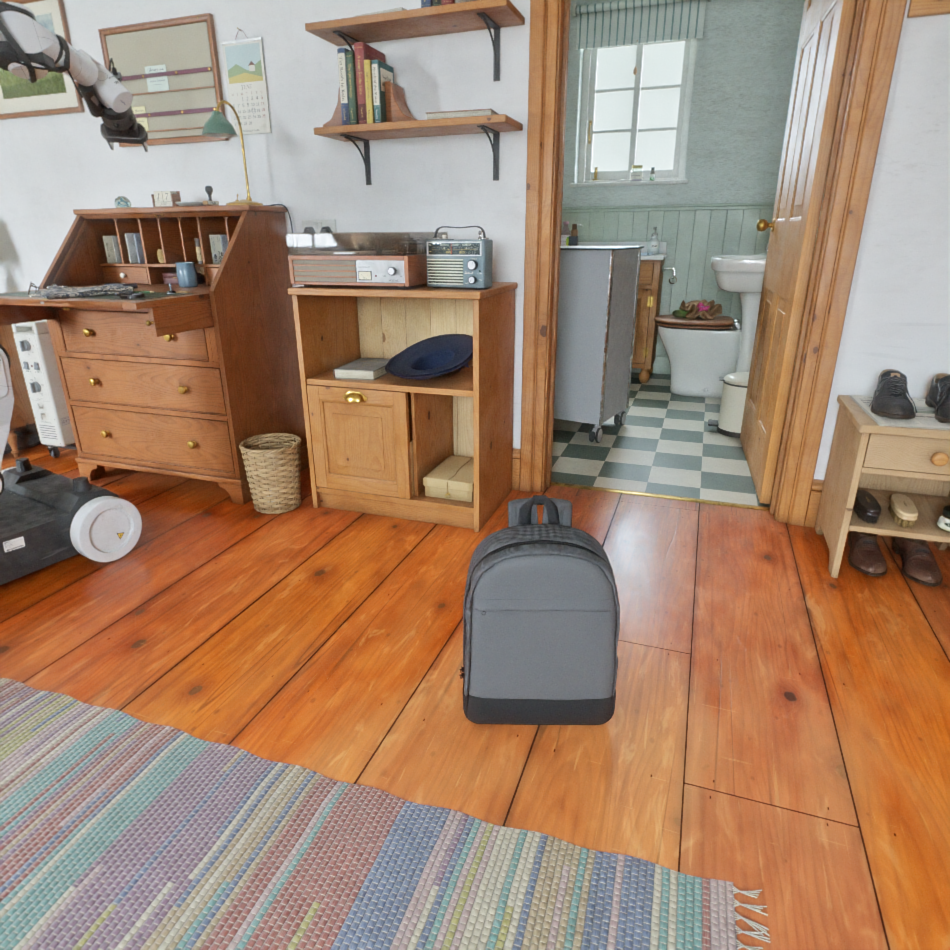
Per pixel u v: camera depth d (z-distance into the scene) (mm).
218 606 1739
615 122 4216
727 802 1129
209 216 2312
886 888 980
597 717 1288
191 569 1933
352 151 2296
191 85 2405
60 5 2476
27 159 2796
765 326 2636
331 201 2386
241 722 1325
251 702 1382
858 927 925
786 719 1319
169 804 1129
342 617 1685
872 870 1007
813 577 1857
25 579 1886
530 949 896
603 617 1205
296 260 2048
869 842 1053
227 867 1016
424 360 2246
